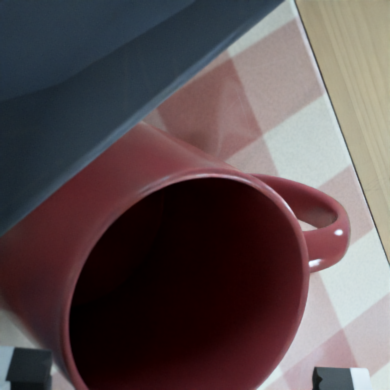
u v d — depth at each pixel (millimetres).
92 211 277
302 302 321
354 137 824
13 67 96
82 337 357
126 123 108
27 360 263
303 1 754
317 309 457
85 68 103
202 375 333
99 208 276
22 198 104
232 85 394
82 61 102
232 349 337
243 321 340
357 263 462
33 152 103
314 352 465
